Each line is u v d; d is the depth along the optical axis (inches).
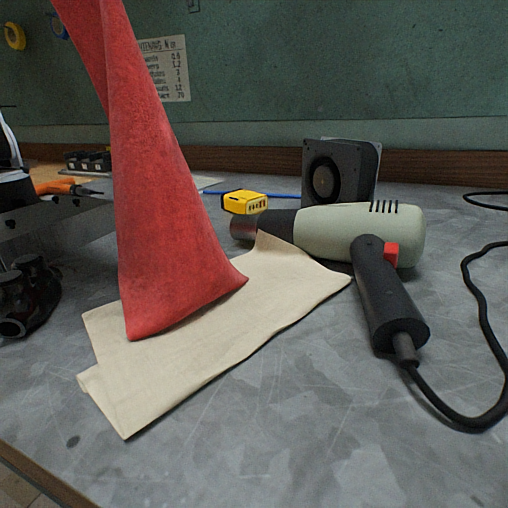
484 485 5.90
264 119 29.30
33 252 14.57
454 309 10.64
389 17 22.22
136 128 9.03
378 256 10.73
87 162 34.30
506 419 7.05
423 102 23.48
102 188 29.06
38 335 10.36
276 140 30.48
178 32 29.23
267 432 6.98
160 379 8.24
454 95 22.53
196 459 6.52
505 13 19.78
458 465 6.22
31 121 43.71
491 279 12.24
